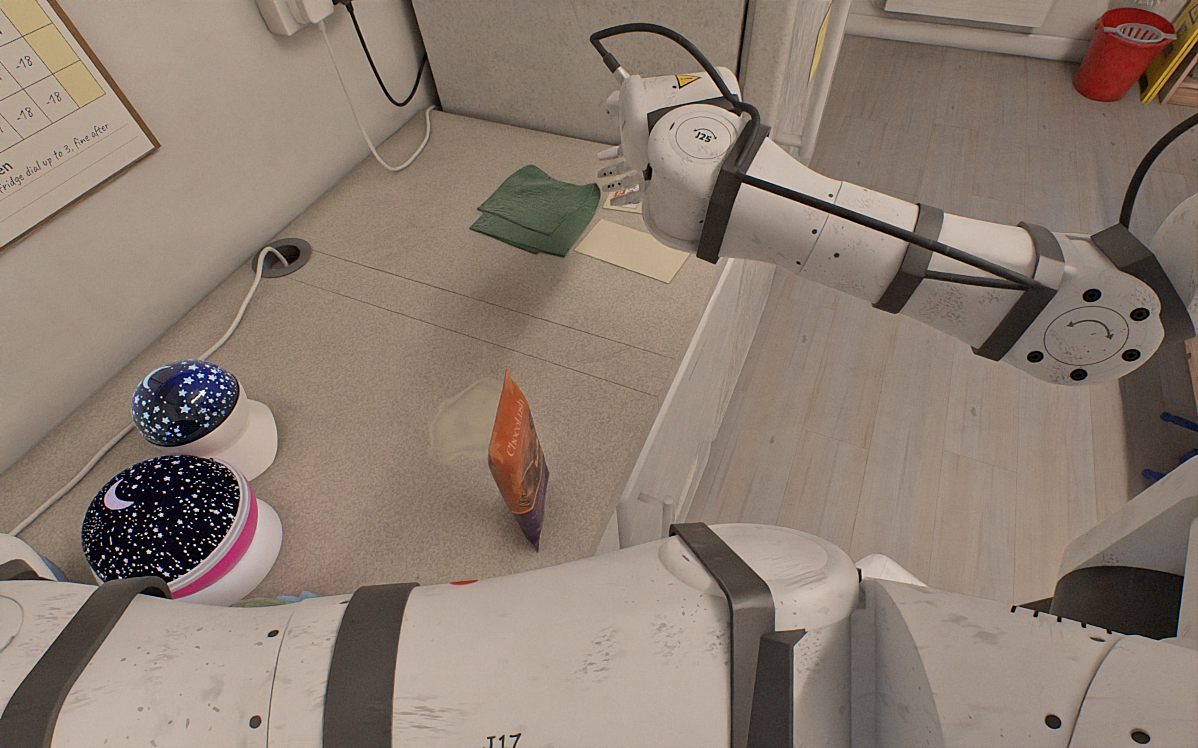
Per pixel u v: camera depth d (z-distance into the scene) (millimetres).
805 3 806
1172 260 399
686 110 458
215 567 502
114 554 463
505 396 451
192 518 485
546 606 228
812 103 855
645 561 257
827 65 808
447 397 688
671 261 807
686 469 1155
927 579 1401
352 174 979
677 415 834
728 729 217
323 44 874
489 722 207
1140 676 159
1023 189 2265
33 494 638
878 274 436
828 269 451
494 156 990
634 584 237
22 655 192
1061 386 1711
